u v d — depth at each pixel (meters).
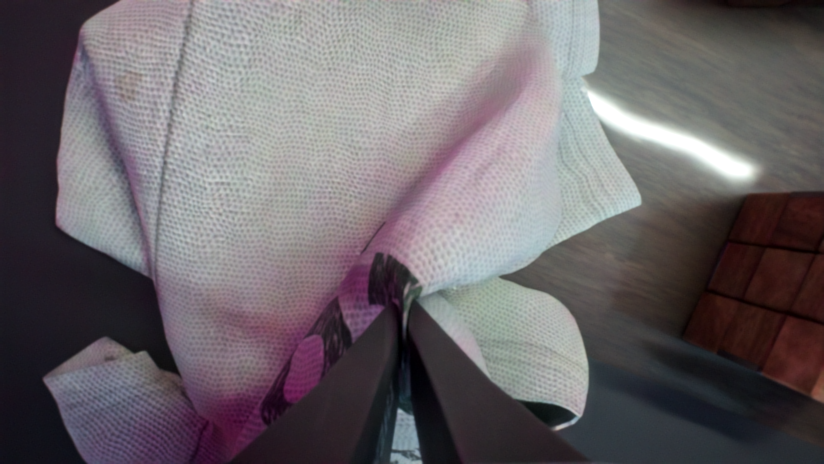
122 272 0.232
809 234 0.210
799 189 0.257
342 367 0.094
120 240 0.219
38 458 0.233
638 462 0.259
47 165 0.227
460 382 0.089
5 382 0.230
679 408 0.259
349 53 0.210
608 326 0.252
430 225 0.129
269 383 0.212
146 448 0.221
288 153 0.208
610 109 0.246
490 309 0.228
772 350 0.204
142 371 0.220
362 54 0.213
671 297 0.254
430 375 0.091
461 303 0.233
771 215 0.234
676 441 0.260
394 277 0.120
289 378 0.153
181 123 0.189
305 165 0.213
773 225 0.231
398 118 0.225
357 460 0.075
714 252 0.255
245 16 0.188
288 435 0.076
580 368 0.210
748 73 0.251
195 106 0.190
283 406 0.150
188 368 0.212
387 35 0.213
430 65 0.224
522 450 0.072
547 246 0.232
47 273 0.229
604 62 0.245
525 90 0.186
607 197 0.236
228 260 0.207
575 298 0.250
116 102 0.191
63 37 0.224
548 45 0.214
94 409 0.216
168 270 0.204
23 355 0.230
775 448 0.265
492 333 0.223
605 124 0.247
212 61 0.189
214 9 0.186
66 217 0.217
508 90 0.197
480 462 0.070
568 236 0.234
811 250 0.207
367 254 0.138
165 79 0.187
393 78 0.222
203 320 0.208
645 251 0.252
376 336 0.105
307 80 0.207
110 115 0.194
